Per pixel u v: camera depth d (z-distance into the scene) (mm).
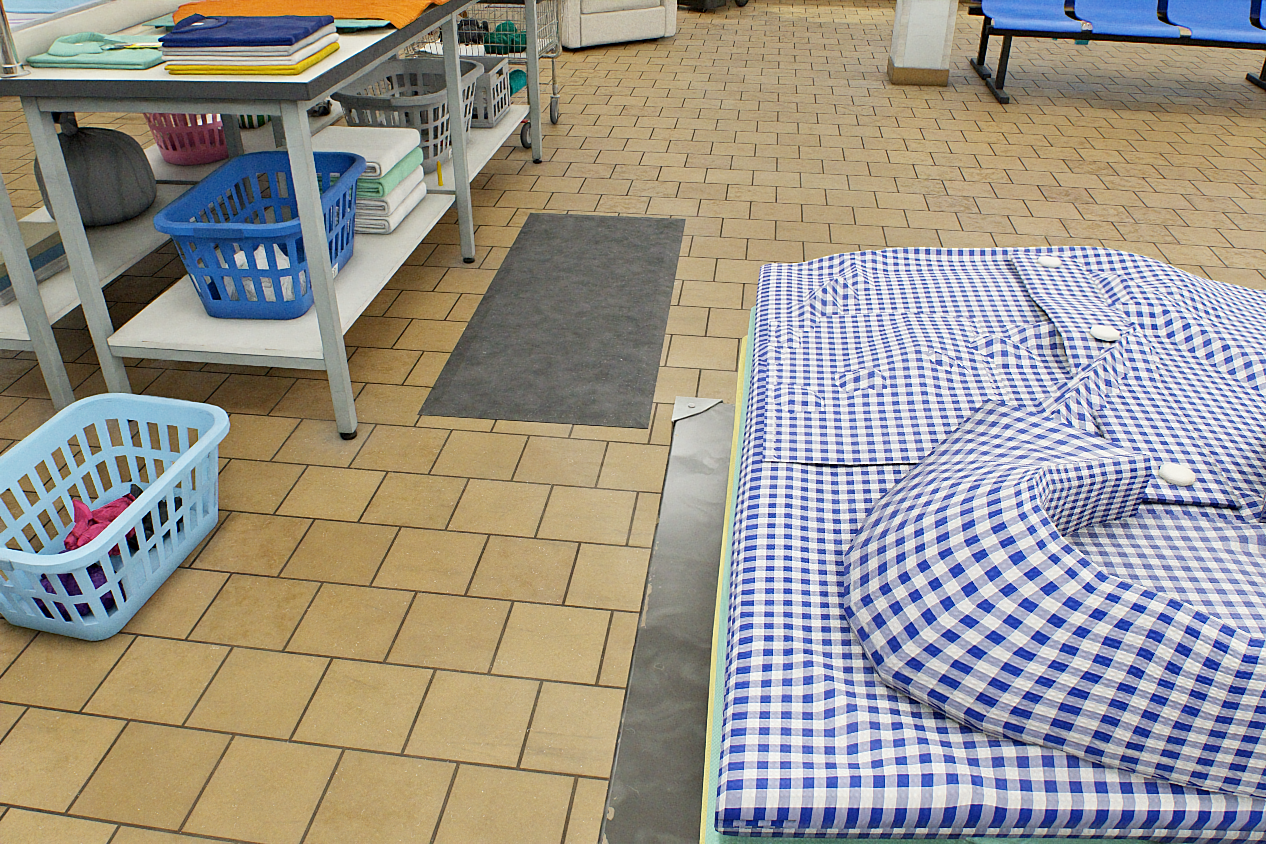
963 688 208
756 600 255
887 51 6505
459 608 1988
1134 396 328
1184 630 184
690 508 501
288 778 1634
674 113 5143
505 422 2582
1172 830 202
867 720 213
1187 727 186
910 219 3845
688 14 7614
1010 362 355
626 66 6072
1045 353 362
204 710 1756
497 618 1964
